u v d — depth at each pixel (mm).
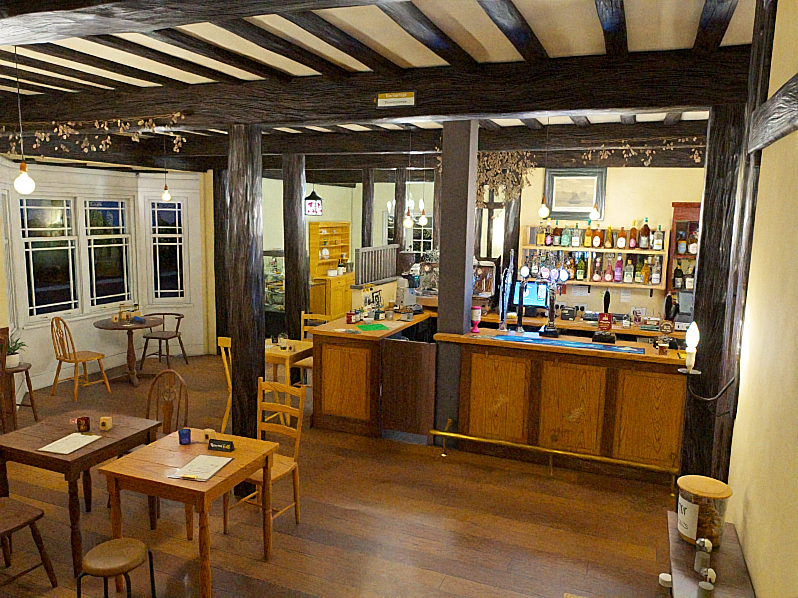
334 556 3797
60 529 4043
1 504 3438
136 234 8307
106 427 3826
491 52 3230
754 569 1471
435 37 2826
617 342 5225
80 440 3642
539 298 6714
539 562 3779
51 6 1851
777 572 1260
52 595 3360
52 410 6366
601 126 5581
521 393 5244
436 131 6180
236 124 4158
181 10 1826
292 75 3890
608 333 5242
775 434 1368
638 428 4918
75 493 3450
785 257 1404
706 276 3200
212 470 3266
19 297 6799
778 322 1423
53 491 4575
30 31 2089
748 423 1682
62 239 7293
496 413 5350
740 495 1715
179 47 3095
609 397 4968
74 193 7380
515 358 5238
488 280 6924
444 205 5325
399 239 7621
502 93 3429
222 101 4116
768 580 1328
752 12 2516
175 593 3401
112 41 3065
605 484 4895
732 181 3101
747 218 1875
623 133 5517
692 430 3319
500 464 5241
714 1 2254
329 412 5960
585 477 5018
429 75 3558
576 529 4185
